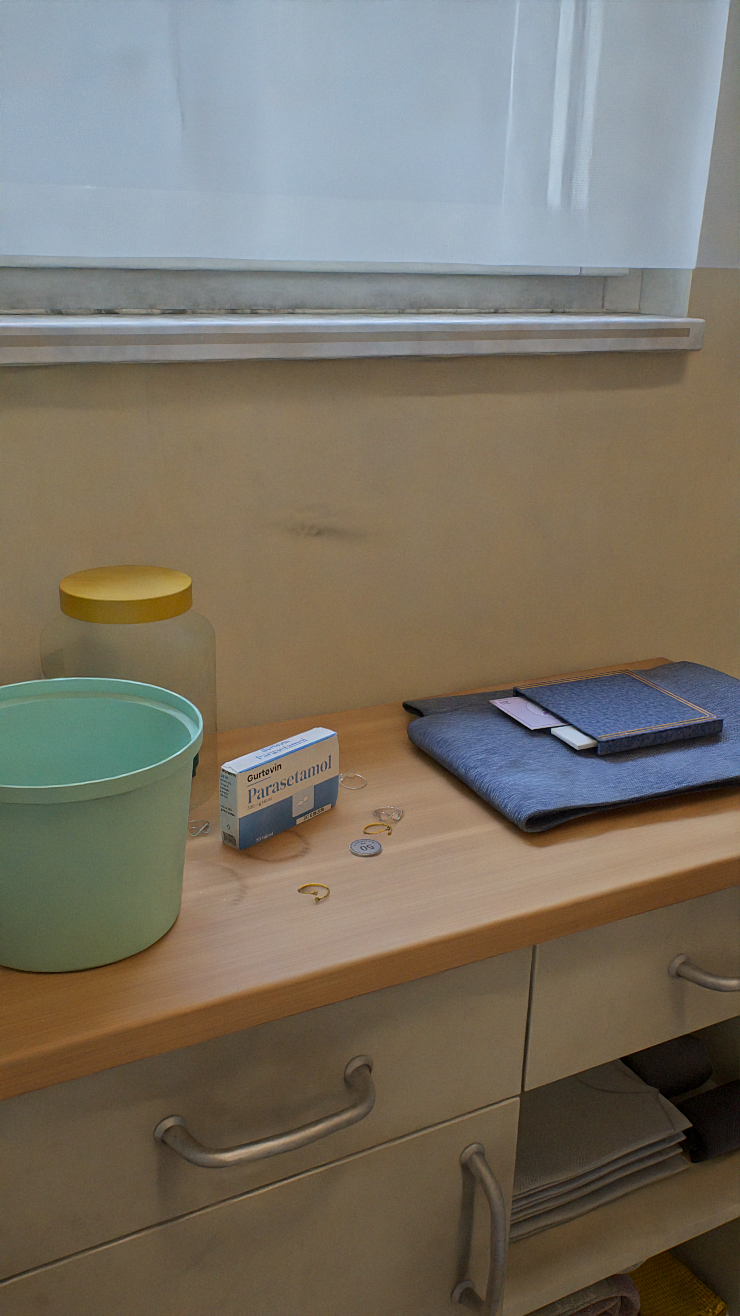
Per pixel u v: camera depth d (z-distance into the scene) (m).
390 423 1.042
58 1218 0.696
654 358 1.155
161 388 0.937
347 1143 0.787
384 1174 0.813
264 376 0.974
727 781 0.953
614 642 1.246
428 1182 0.836
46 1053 0.633
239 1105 0.733
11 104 0.779
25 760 0.787
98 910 0.682
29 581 0.935
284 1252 0.791
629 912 0.817
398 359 1.026
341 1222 0.808
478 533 1.122
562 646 1.214
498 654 1.178
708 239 1.085
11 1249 0.687
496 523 1.128
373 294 1.072
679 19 1.115
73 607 0.840
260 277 1.018
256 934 0.739
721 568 1.285
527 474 1.127
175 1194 0.732
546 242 1.113
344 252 1.023
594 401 1.137
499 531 1.132
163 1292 0.752
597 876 0.819
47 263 0.914
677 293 1.165
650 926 0.862
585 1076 1.168
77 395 0.908
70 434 0.915
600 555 1.200
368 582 1.082
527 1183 1.020
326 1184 0.790
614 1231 1.054
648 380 1.160
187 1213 0.745
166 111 0.740
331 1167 0.787
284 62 0.852
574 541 1.179
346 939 0.737
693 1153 1.130
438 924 0.756
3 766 0.778
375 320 0.981
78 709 0.792
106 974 0.695
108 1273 0.726
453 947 0.749
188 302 0.996
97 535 0.950
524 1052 0.847
